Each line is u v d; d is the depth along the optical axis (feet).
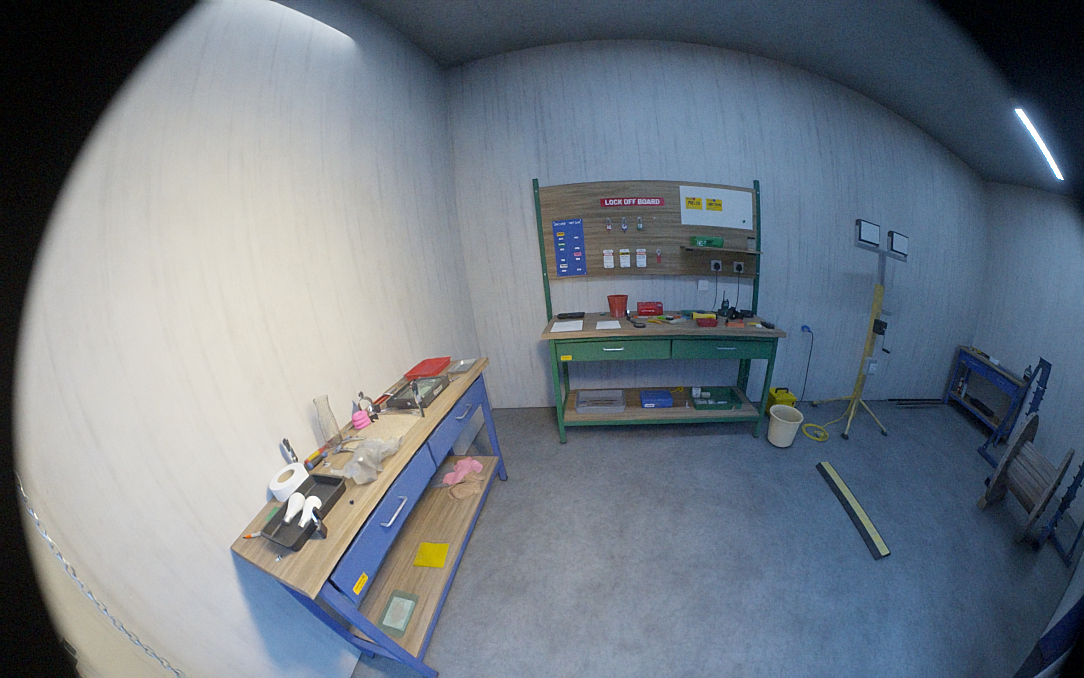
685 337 6.416
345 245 3.593
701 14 2.517
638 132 5.661
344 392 3.929
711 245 6.489
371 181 3.784
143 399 0.953
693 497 5.991
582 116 5.565
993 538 2.147
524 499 6.463
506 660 3.507
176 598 0.944
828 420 7.652
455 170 6.511
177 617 0.865
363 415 3.714
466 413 4.784
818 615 3.203
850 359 7.795
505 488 6.809
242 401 2.198
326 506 2.323
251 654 1.568
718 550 4.782
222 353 1.890
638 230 6.969
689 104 4.986
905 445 5.888
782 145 5.040
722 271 7.187
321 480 2.693
